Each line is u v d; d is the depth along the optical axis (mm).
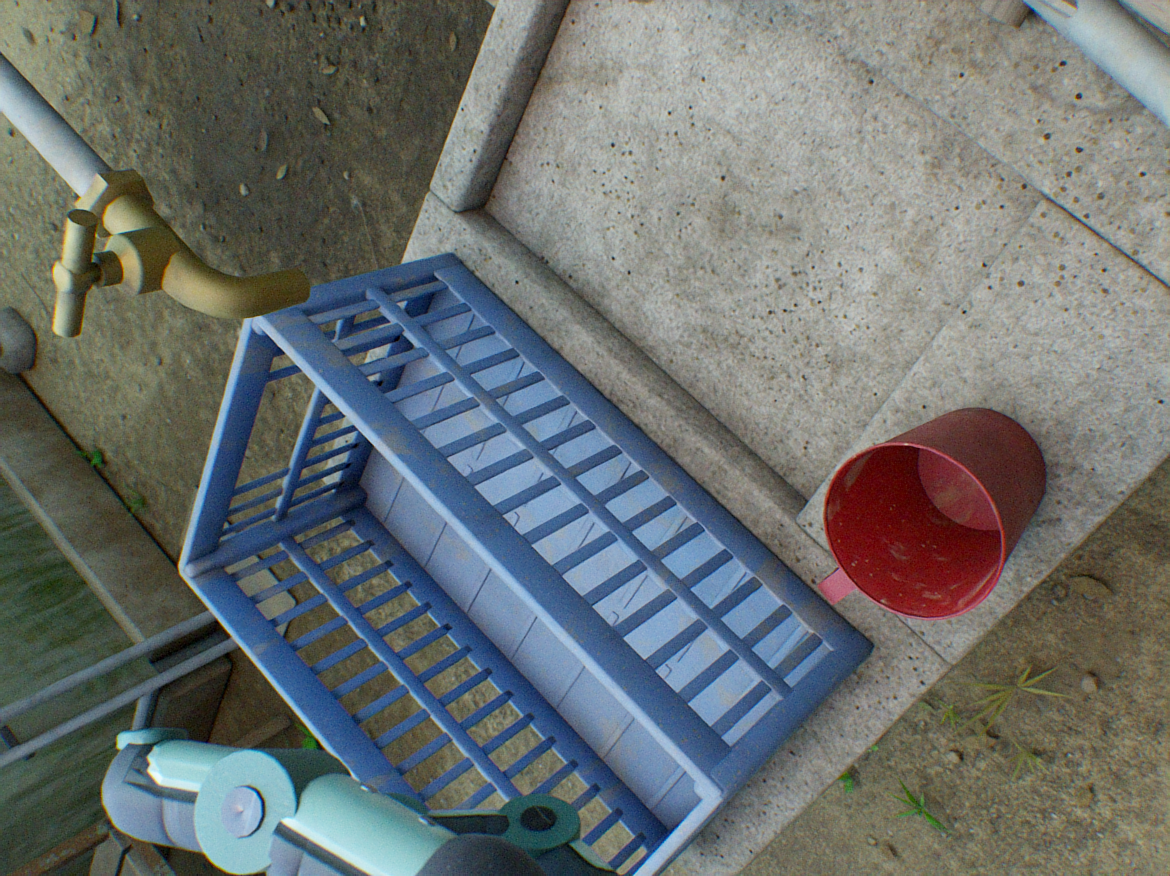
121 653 2153
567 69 922
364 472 1177
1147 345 676
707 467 908
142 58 1973
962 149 747
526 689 1108
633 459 901
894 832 1480
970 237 762
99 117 2121
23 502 2434
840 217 815
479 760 1025
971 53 687
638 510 959
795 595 863
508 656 1122
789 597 858
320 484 2036
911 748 1425
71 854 1984
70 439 2572
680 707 736
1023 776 1336
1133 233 661
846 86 783
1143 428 692
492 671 1107
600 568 1008
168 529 2434
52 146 550
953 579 721
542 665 1097
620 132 909
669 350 945
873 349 831
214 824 131
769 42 807
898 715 868
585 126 928
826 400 868
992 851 1397
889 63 719
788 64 804
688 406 930
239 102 1854
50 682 2172
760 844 999
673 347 942
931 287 789
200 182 1980
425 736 2070
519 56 901
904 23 706
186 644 2373
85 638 2268
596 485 980
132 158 2095
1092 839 1304
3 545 2339
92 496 2481
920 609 696
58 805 2351
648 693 733
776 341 879
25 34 2174
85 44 2066
